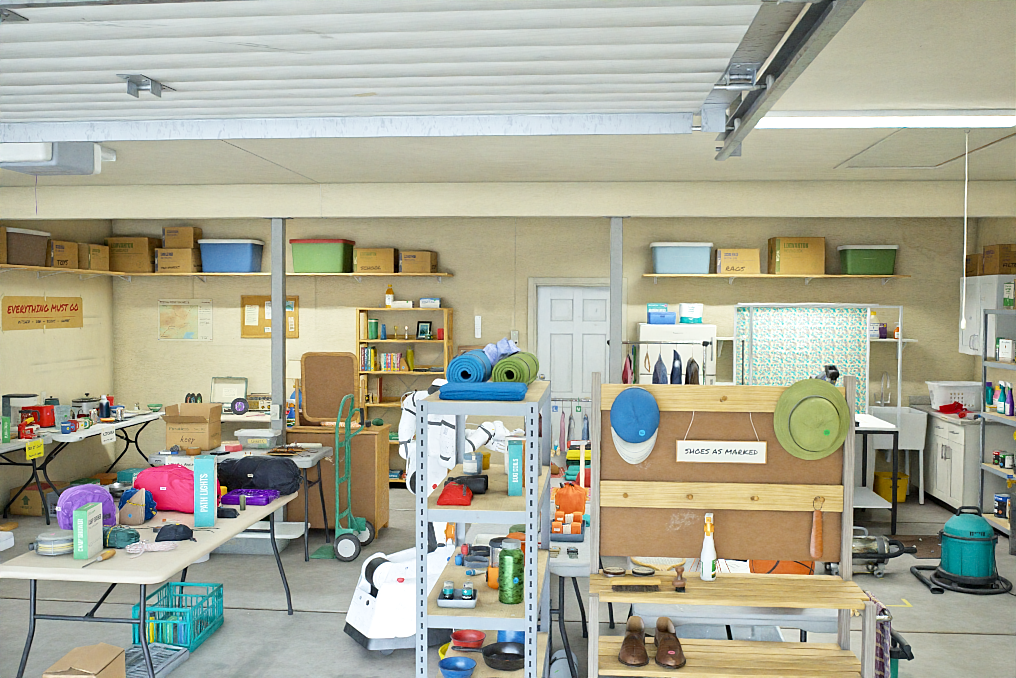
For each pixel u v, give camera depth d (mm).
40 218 7415
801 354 8470
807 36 1553
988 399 8452
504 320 9582
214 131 2427
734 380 8520
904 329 9223
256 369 9838
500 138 5189
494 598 3291
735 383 8516
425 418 3086
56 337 8907
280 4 1411
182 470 4960
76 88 1991
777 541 3271
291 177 6829
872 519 8120
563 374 9661
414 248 9642
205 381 9893
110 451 9929
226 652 4931
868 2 2814
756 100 2055
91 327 9532
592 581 3187
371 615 4885
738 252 9012
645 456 3250
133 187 7311
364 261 9323
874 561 6369
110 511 4367
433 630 4913
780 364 8491
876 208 6805
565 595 5957
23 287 8377
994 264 8046
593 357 9627
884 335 9136
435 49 1671
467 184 7071
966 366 9181
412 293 9659
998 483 7918
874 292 9238
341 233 9706
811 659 3121
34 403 7943
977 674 4669
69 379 9136
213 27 1532
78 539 3983
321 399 7402
